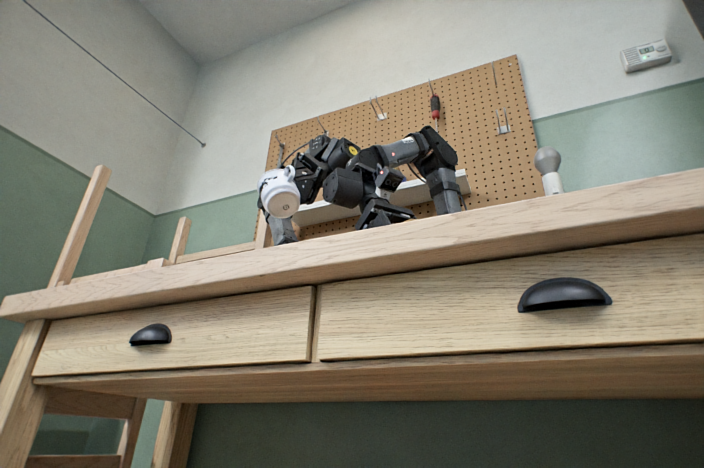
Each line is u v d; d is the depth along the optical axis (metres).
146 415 1.376
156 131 1.944
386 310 0.582
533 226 0.489
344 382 0.708
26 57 1.449
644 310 0.454
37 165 1.427
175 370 0.714
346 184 0.787
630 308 0.460
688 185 0.439
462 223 0.530
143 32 1.966
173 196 1.864
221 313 0.709
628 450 0.827
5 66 1.382
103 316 0.838
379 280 0.608
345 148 0.928
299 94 1.805
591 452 0.850
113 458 1.111
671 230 0.469
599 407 0.877
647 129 1.095
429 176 1.013
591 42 1.290
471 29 1.537
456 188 0.993
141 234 1.776
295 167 0.854
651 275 0.466
